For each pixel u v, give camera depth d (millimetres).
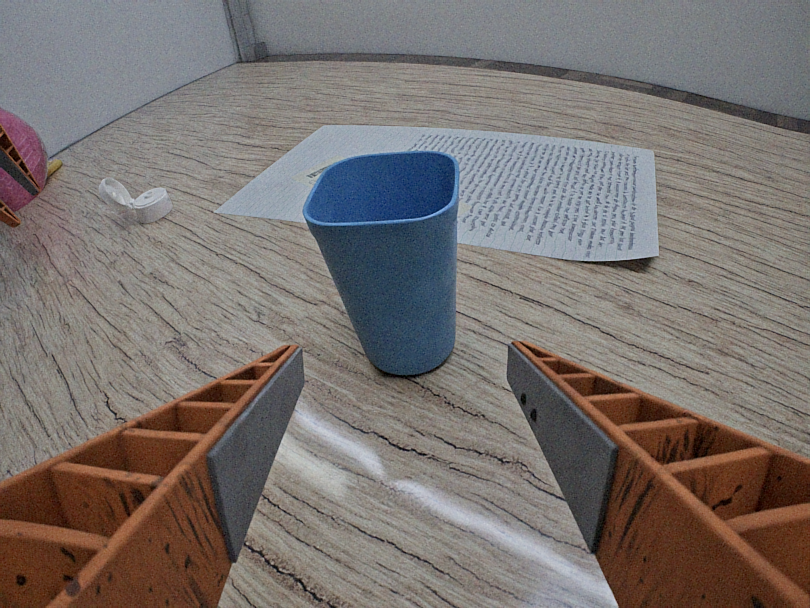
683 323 250
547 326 264
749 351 226
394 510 195
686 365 228
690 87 543
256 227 389
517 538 177
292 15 896
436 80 645
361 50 857
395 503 197
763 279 265
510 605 156
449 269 205
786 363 214
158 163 561
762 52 454
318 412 240
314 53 931
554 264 304
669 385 221
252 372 103
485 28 683
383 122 535
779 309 244
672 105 508
